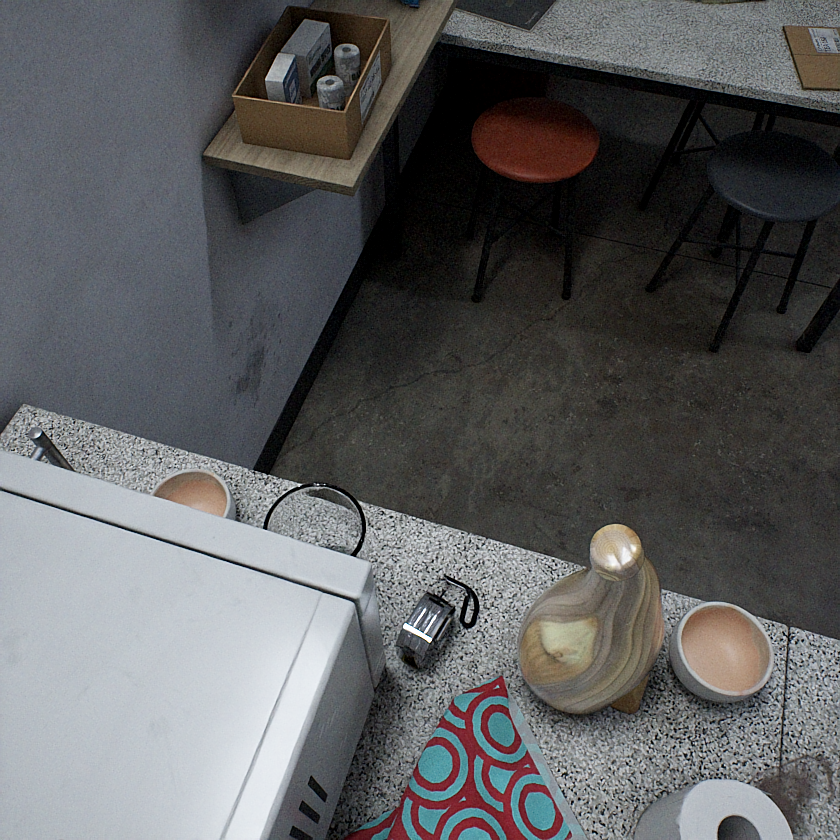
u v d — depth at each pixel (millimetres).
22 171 860
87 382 1082
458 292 2220
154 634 503
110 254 1055
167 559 532
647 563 523
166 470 879
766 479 1885
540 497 1862
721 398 2015
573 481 1885
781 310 2161
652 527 1817
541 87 2464
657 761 710
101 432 907
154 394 1269
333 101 1187
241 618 509
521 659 668
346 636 511
